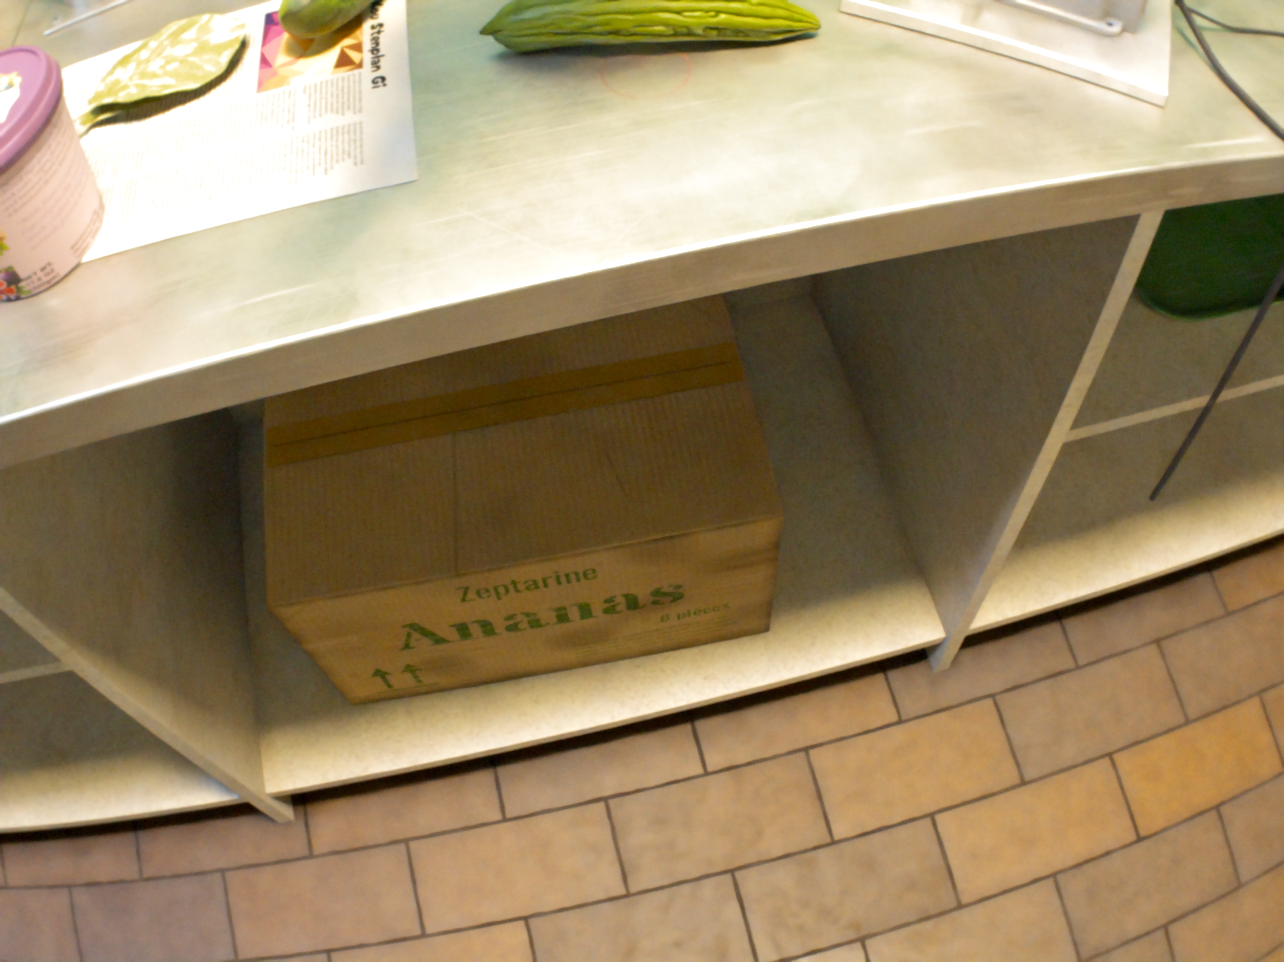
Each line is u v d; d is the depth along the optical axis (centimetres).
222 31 64.3
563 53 63.2
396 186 58.2
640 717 127.7
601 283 55.3
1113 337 102.2
